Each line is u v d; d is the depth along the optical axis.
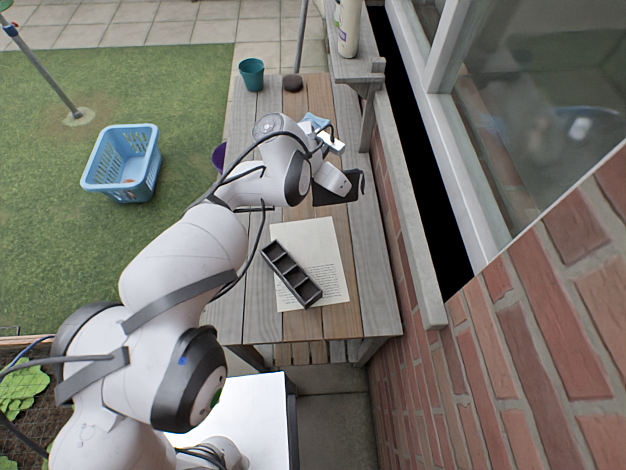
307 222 1.047
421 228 0.719
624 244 0.262
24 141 2.435
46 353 1.254
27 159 2.340
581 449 0.315
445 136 0.785
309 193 1.108
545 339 0.357
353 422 1.482
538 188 1.404
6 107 2.639
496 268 0.444
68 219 2.068
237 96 1.380
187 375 0.341
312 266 0.966
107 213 2.091
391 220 0.989
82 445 0.337
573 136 1.569
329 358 1.431
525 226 0.721
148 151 2.035
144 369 0.343
